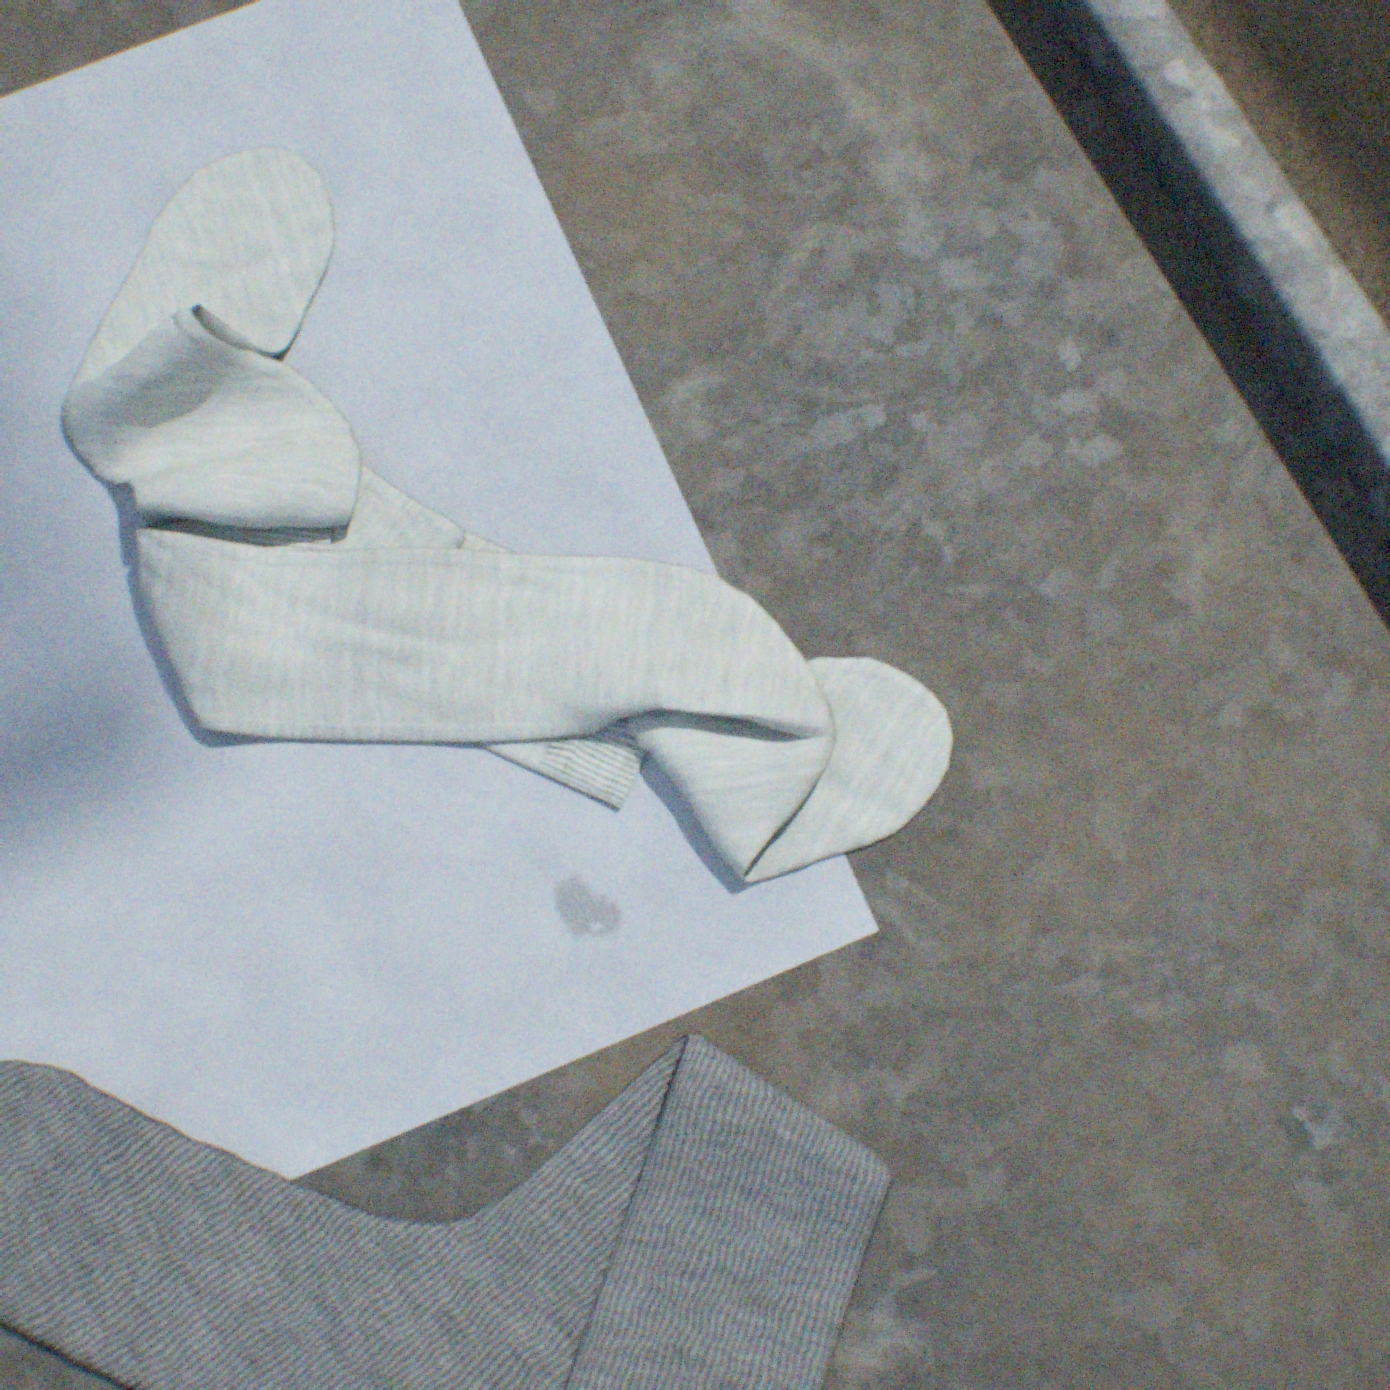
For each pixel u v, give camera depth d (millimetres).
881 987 779
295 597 812
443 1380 734
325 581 813
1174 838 794
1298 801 797
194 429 835
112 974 781
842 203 865
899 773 798
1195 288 854
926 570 822
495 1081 770
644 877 790
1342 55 1698
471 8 890
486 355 847
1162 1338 745
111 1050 774
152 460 833
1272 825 795
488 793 799
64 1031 776
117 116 877
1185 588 820
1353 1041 773
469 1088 770
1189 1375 742
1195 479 832
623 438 837
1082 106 876
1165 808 797
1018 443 836
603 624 810
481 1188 761
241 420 837
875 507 829
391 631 803
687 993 779
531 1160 763
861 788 797
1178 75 843
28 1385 742
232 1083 771
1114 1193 759
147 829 796
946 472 833
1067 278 855
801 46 884
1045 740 804
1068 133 873
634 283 855
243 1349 742
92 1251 749
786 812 785
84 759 803
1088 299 853
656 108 877
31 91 880
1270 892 788
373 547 821
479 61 883
